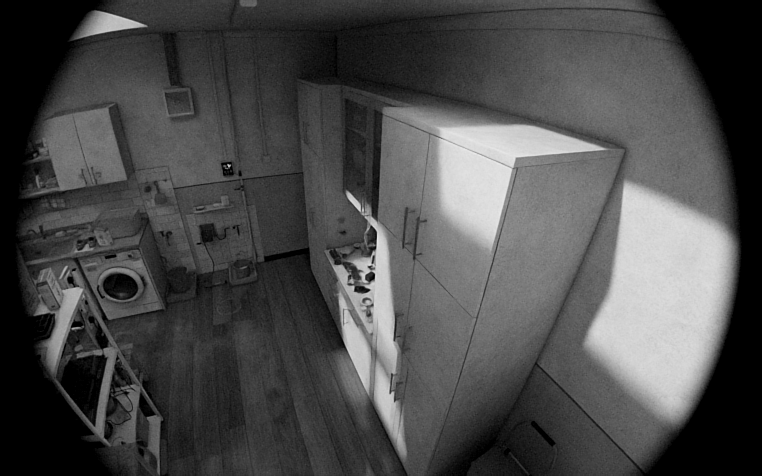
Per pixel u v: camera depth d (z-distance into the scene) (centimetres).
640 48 88.3
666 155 89.3
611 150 97.3
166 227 348.5
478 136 98.3
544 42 120.8
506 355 135.5
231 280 376.0
